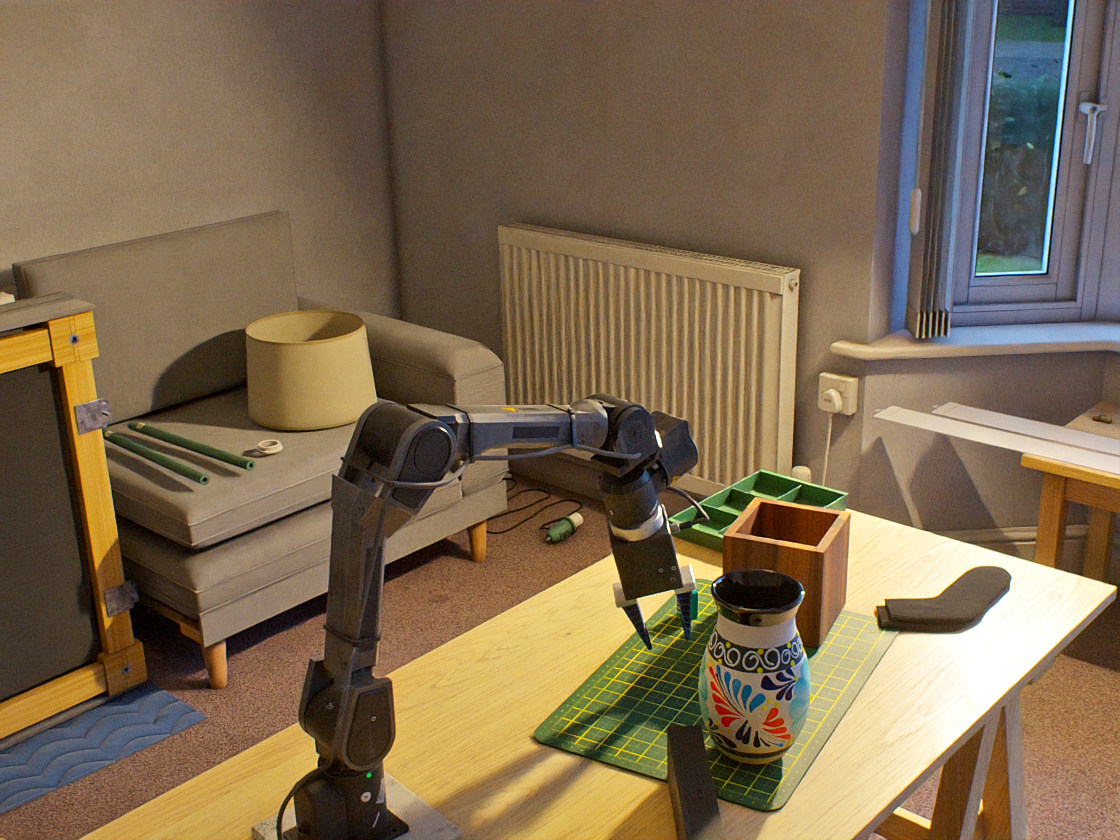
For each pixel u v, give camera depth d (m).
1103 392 3.109
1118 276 3.124
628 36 3.248
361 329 3.063
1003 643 1.690
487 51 3.572
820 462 3.216
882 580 1.858
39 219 3.184
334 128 3.776
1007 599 1.798
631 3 3.215
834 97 2.922
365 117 3.850
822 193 3.008
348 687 1.240
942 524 3.207
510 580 3.285
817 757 1.469
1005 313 3.158
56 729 2.710
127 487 2.800
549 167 3.538
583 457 3.613
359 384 3.065
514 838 1.351
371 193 3.927
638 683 1.616
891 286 3.064
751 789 1.413
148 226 3.405
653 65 3.222
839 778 1.432
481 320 3.879
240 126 3.544
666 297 3.272
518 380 3.702
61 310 2.540
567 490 3.801
